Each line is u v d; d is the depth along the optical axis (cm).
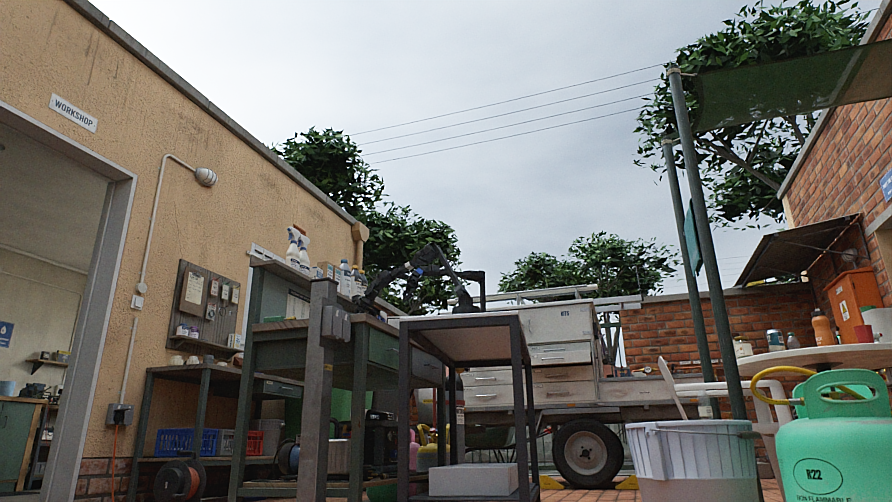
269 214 503.6
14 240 610.4
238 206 462.5
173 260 386.8
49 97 313.3
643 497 138.2
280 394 407.1
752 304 677.3
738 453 129.0
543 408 486.5
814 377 115.1
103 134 344.5
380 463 272.1
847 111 506.6
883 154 452.9
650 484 134.7
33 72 306.0
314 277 290.4
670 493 129.8
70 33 331.1
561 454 470.5
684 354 683.8
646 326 708.8
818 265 628.1
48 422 646.9
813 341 643.9
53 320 667.5
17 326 626.8
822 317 254.5
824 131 563.3
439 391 316.0
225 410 418.0
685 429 130.6
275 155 516.7
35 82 306.4
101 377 322.8
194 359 354.4
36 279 653.9
